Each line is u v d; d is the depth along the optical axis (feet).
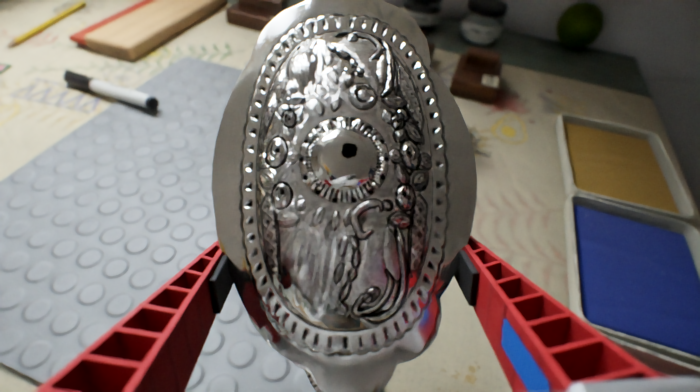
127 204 1.147
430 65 0.475
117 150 1.305
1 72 1.592
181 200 1.175
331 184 0.400
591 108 1.781
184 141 1.364
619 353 0.267
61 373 0.256
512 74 1.947
